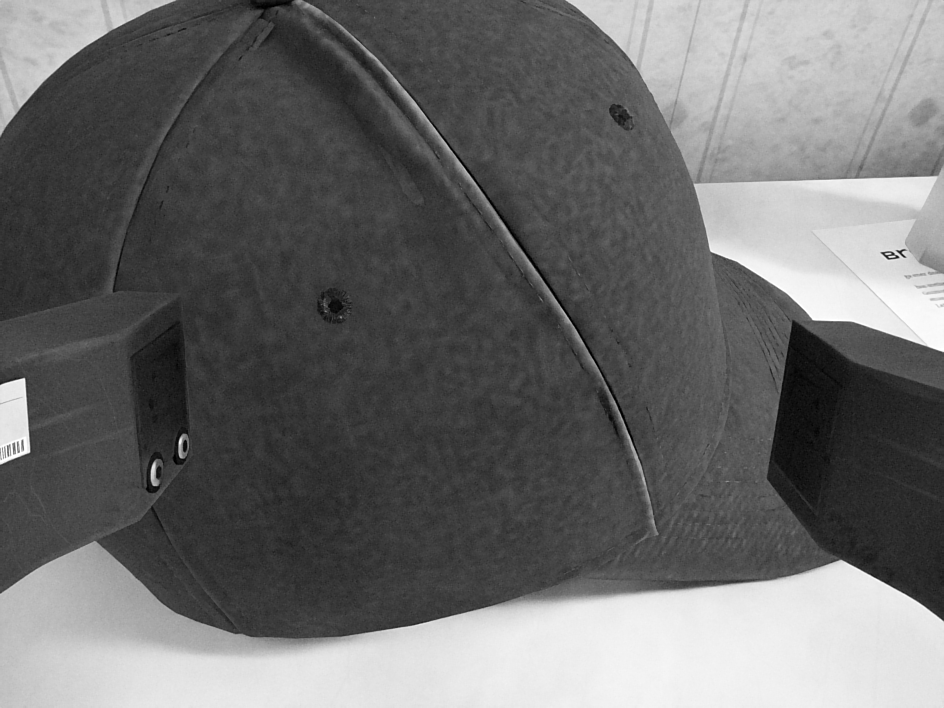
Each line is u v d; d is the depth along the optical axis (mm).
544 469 161
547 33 170
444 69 154
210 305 144
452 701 189
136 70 163
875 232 357
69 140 158
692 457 190
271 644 197
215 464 151
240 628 184
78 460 95
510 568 174
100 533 99
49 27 308
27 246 153
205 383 146
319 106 153
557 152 152
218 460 151
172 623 200
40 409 90
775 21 352
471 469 156
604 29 343
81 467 95
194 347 144
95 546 215
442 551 166
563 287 149
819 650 205
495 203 147
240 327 144
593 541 179
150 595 205
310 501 155
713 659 201
